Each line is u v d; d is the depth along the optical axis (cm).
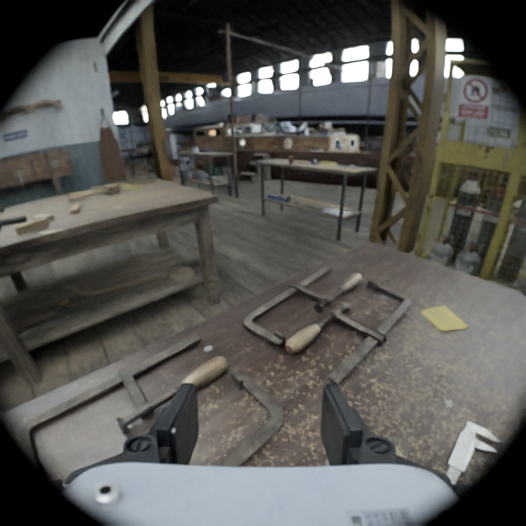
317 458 31.2
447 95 175.6
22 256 111.0
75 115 355.7
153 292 180.3
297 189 564.3
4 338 114.6
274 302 59.7
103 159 399.5
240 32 1804.5
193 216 162.7
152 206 144.2
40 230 116.5
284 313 57.6
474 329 50.3
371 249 86.2
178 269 201.9
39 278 242.7
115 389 40.6
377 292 63.8
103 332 173.3
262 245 298.9
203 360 46.3
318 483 5.8
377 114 1233.6
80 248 127.5
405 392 38.9
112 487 5.1
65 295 178.4
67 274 248.7
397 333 50.8
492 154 167.1
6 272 108.1
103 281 195.2
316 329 49.2
